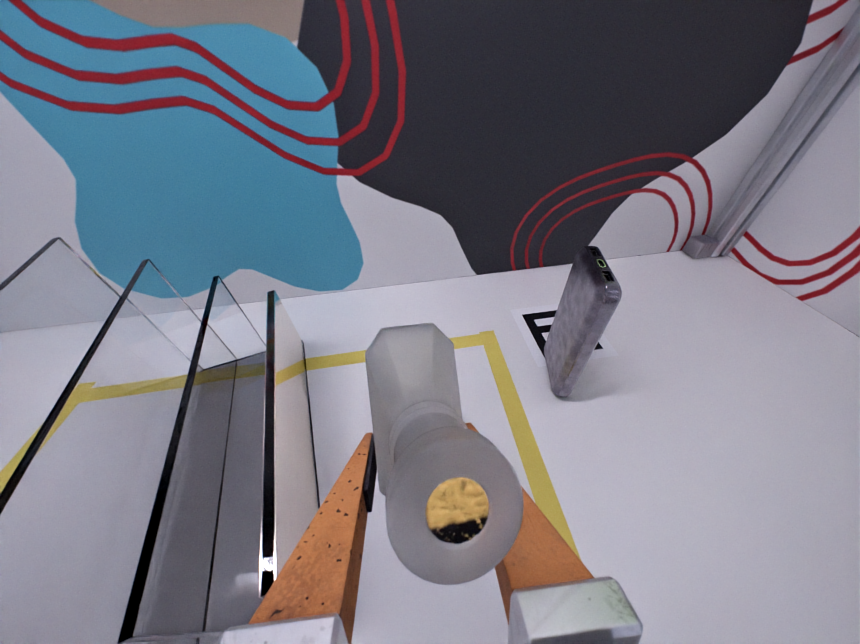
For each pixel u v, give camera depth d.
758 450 0.258
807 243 0.377
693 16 0.284
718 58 0.310
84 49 0.242
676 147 0.369
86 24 0.234
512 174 0.363
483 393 0.311
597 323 0.221
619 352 0.342
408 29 0.262
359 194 0.353
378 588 0.204
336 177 0.337
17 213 0.316
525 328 0.375
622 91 0.318
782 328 0.357
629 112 0.334
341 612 0.079
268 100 0.281
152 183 0.315
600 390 0.307
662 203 0.422
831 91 0.322
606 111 0.330
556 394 0.297
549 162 0.359
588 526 0.224
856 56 0.302
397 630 0.189
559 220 0.417
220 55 0.256
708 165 0.392
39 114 0.265
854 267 0.340
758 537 0.215
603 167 0.373
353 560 0.095
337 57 0.268
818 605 0.189
